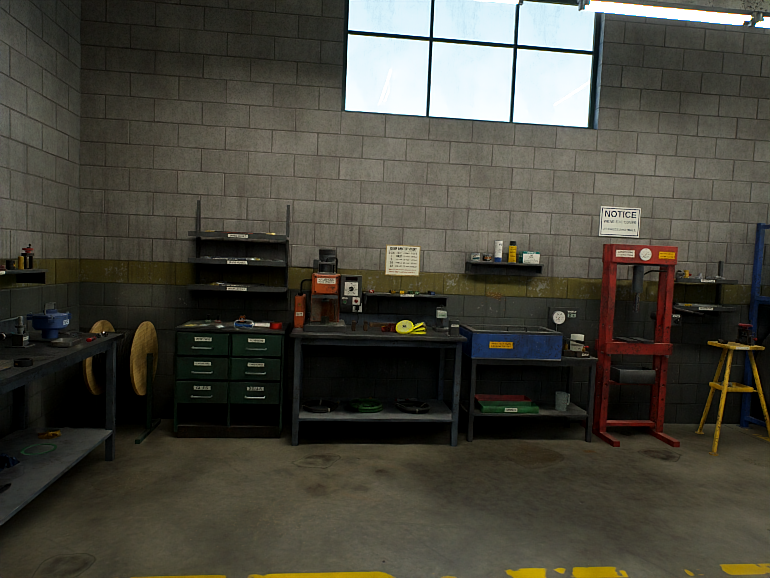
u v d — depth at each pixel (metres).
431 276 4.890
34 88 3.787
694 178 5.096
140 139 4.551
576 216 4.995
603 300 4.744
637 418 5.196
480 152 4.862
